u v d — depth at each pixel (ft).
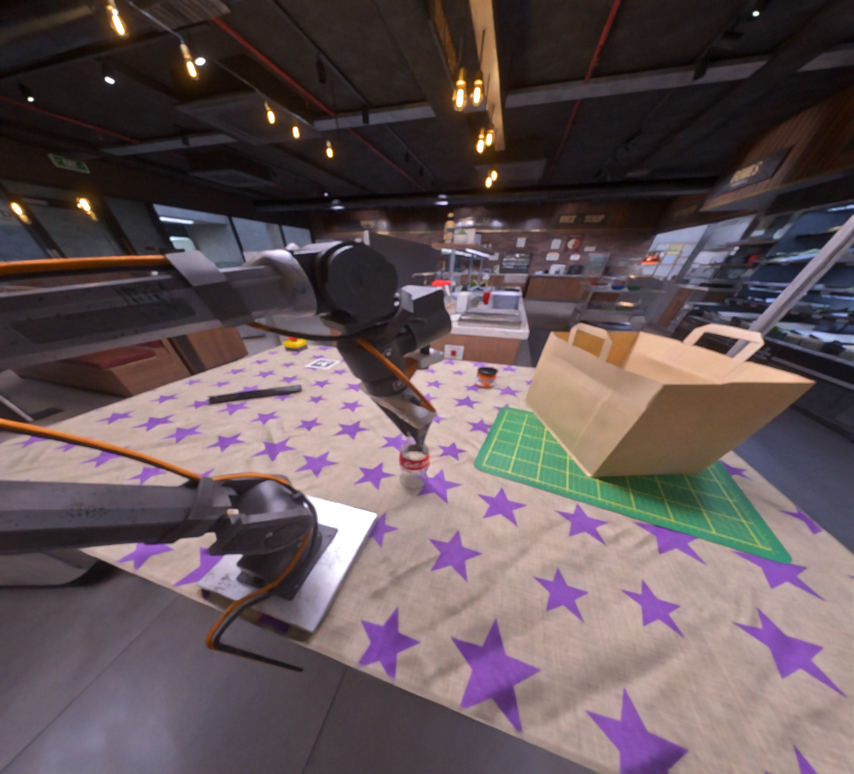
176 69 7.205
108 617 2.604
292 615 0.943
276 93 7.594
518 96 7.854
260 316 0.551
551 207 22.514
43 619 2.583
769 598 1.051
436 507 1.422
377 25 5.793
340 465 1.706
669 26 5.718
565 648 0.906
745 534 1.294
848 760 0.707
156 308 0.436
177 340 6.868
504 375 3.121
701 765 0.697
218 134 10.500
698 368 1.677
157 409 2.312
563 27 5.778
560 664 0.869
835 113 7.694
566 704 0.790
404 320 0.721
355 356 0.762
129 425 2.085
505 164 11.641
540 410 2.221
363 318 0.648
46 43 5.073
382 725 2.019
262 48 6.465
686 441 1.401
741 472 1.694
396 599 1.031
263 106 7.494
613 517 1.379
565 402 1.859
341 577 1.059
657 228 21.147
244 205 21.706
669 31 5.840
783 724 0.761
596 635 0.939
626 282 18.287
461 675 0.843
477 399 2.560
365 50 6.482
